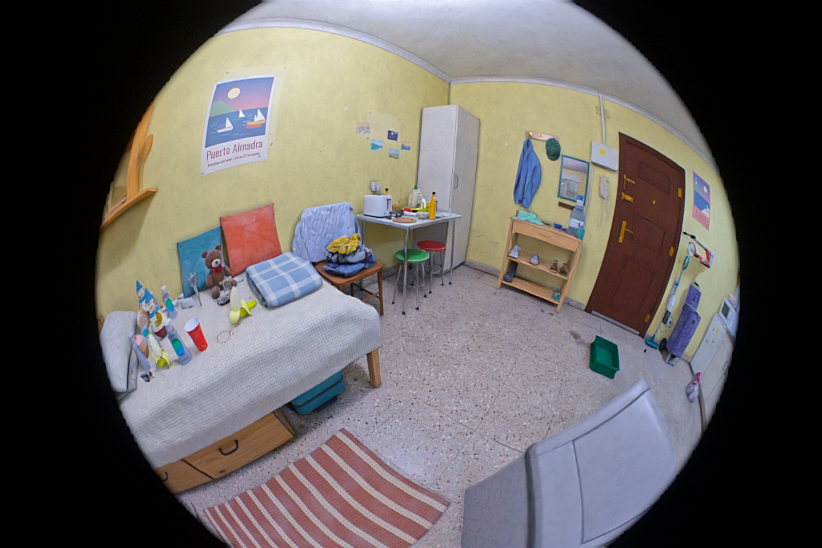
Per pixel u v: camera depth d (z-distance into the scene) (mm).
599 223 1602
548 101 1366
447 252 2376
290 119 968
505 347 1510
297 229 1338
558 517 126
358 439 845
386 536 381
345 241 1431
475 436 891
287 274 843
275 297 741
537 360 1374
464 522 436
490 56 1101
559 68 858
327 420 911
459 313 1883
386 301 1981
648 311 1370
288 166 1147
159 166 313
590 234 1714
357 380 1187
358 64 1045
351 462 717
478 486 500
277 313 734
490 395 1131
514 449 793
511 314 1901
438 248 1993
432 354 1435
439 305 1979
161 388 226
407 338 1565
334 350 799
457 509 525
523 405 1043
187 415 278
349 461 720
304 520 362
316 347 741
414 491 614
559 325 1753
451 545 340
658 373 934
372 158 1684
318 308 794
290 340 658
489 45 899
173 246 626
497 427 930
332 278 1344
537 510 177
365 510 498
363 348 937
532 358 1395
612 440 180
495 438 869
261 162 972
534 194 1953
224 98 472
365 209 1696
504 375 1268
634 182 1129
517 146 1868
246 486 390
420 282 2351
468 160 2078
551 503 167
